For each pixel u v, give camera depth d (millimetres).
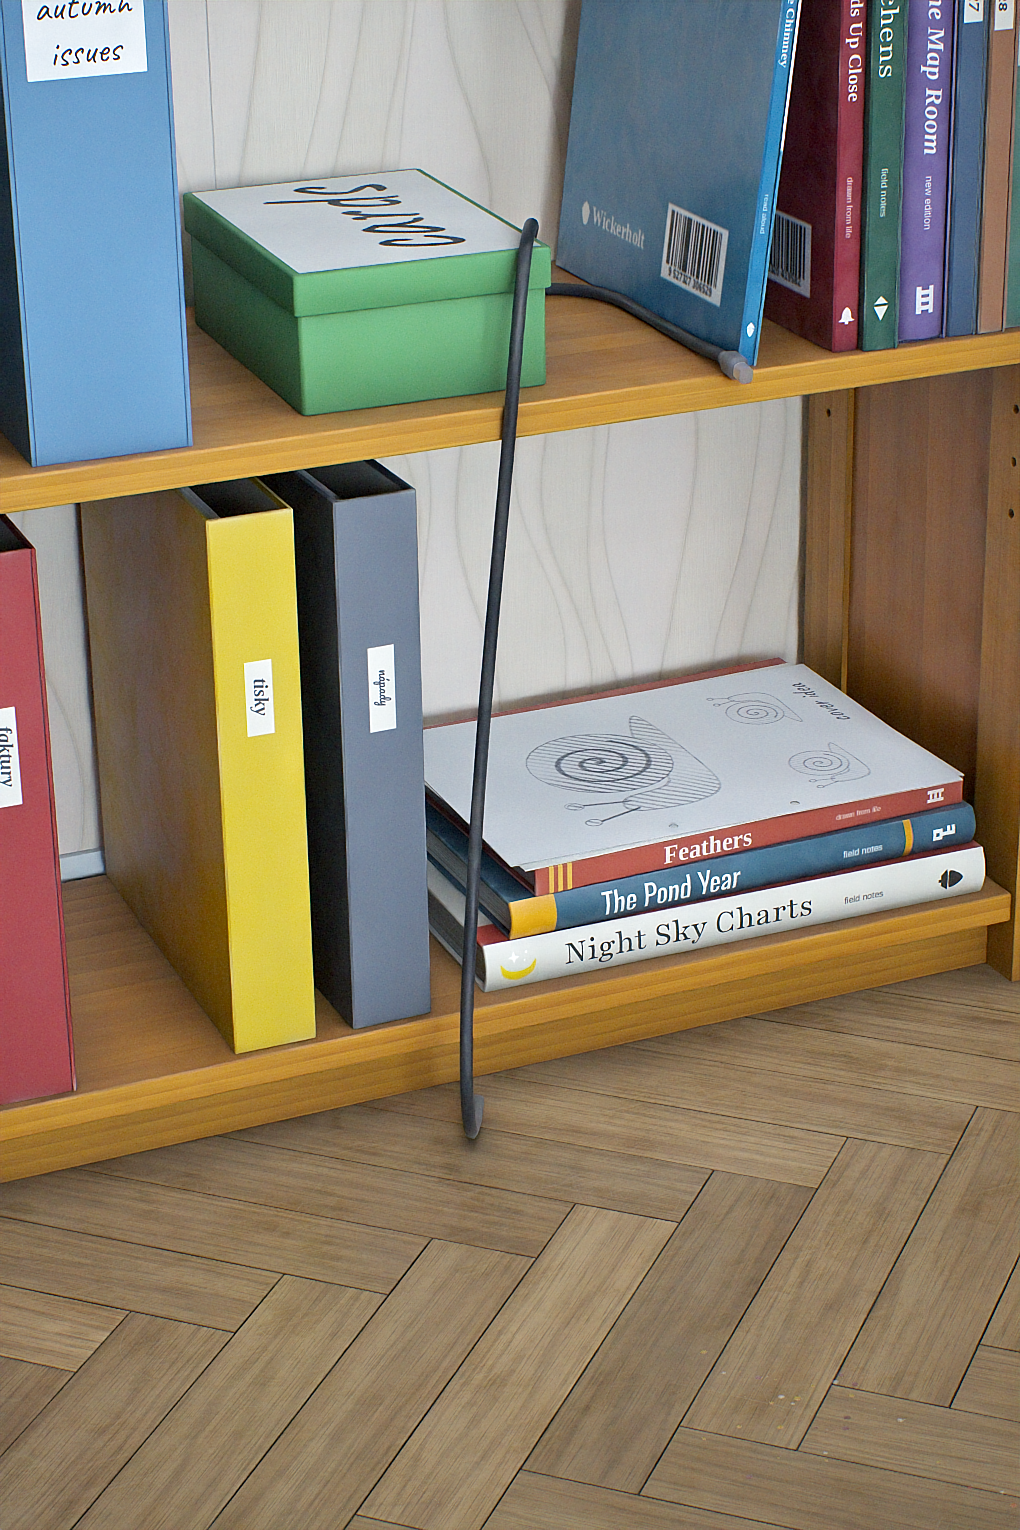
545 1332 1684
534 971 1905
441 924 1962
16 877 1742
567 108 2020
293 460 1713
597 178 1954
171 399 1683
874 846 1976
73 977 1929
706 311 1839
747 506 2176
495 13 1979
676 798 1971
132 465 1678
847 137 1787
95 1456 1591
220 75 1923
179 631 1799
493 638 1790
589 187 1965
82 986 1918
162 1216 1795
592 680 2176
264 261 1750
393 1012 1869
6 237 1637
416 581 1776
